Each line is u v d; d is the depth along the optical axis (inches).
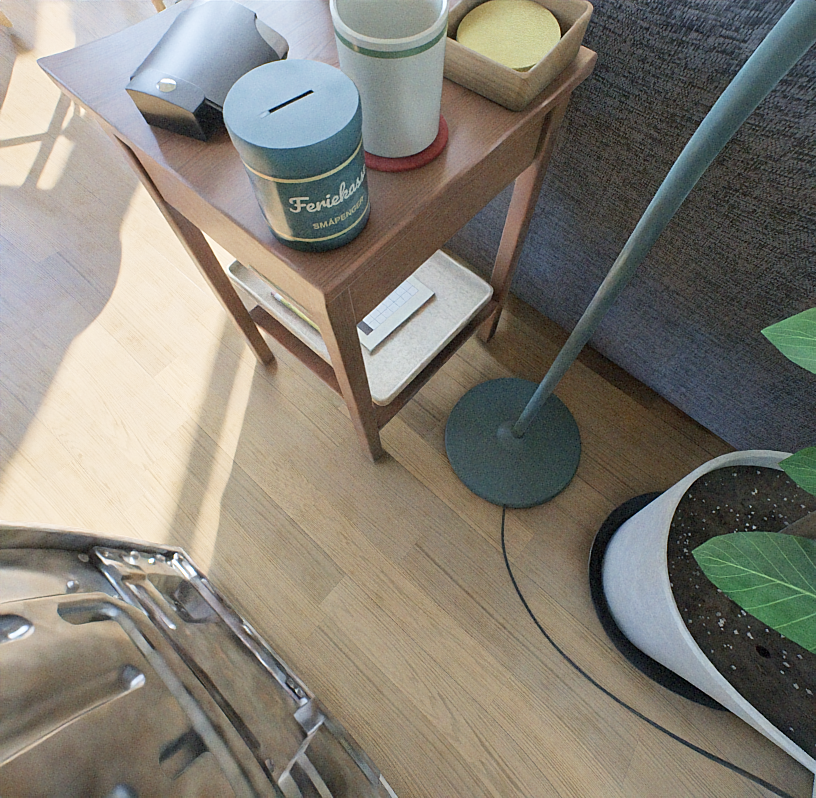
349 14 13.65
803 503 22.78
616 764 26.97
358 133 11.79
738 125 11.02
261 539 31.78
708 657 20.25
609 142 21.80
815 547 13.91
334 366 20.49
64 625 15.63
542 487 32.20
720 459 22.47
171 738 15.28
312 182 11.87
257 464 33.84
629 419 35.06
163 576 25.67
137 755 14.01
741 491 22.97
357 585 30.61
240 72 16.42
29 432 34.89
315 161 11.30
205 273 26.21
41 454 34.21
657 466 33.62
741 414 28.18
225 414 35.38
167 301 39.44
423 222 17.54
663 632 21.54
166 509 32.59
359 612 29.97
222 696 19.64
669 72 18.57
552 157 24.54
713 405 29.28
